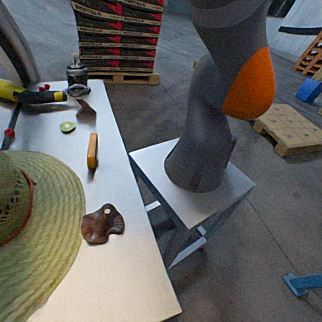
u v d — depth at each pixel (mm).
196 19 340
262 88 415
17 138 504
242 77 398
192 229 617
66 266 313
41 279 286
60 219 355
